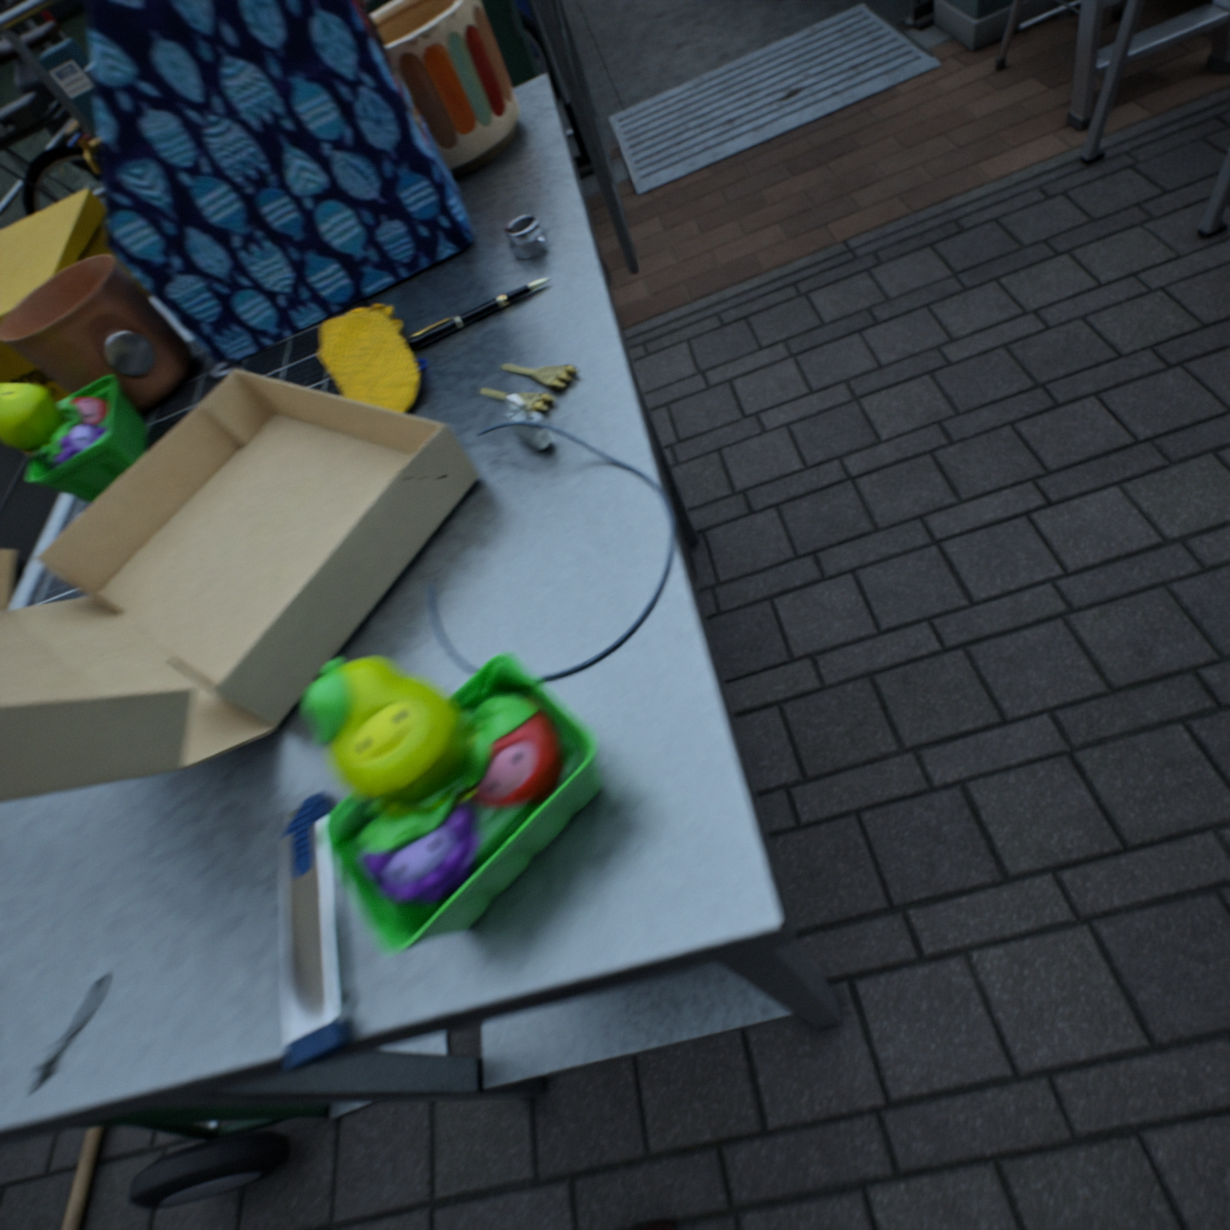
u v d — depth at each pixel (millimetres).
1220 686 1060
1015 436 1416
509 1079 884
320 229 631
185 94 539
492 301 596
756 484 1559
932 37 2396
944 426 1486
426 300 652
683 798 320
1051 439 1386
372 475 520
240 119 559
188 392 695
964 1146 872
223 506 560
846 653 1276
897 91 2278
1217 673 1071
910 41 2397
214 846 387
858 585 1349
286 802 388
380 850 285
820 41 2612
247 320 670
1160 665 1102
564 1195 970
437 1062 824
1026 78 2091
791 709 1251
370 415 499
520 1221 969
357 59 552
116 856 404
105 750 339
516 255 639
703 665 354
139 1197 958
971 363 1557
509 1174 1003
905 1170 878
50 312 688
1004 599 1238
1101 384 1421
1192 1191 794
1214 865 947
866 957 1011
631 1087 1014
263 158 581
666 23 3215
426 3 767
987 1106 885
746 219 2141
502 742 300
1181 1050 861
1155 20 2047
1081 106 1845
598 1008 897
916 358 1615
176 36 514
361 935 332
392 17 771
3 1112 339
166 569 536
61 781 328
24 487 2085
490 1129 1040
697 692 347
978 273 1703
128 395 671
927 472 1436
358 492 514
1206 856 955
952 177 1939
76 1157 1209
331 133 582
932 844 1065
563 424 492
